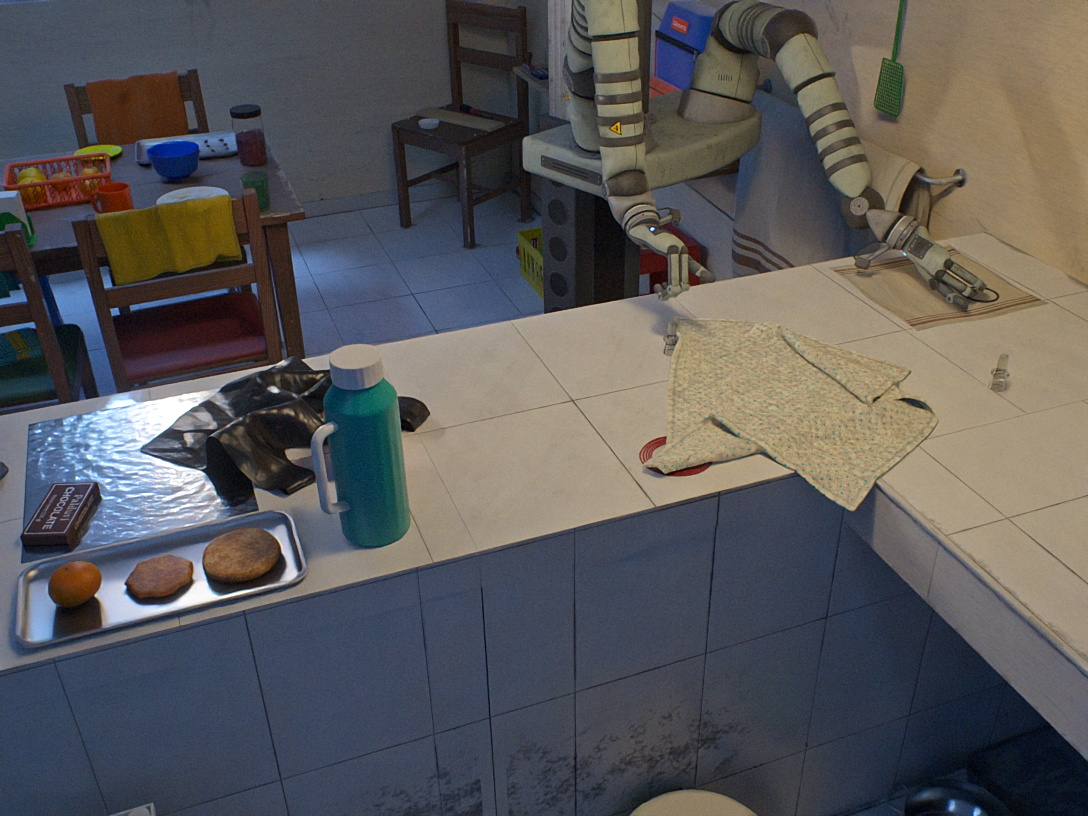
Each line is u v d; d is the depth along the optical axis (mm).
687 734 1728
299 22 4454
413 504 1471
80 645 1251
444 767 1563
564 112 2488
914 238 1953
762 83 2919
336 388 1298
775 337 1843
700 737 1744
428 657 1445
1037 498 1455
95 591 1299
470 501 1474
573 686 1576
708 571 1557
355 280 4281
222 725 1376
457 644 1452
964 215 2285
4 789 1304
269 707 1389
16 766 1293
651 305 1974
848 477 1512
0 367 2765
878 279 2049
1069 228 2026
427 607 1401
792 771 1886
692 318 1918
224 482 1523
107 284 4295
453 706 1508
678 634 1602
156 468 1556
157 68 4349
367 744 1484
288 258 2967
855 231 2477
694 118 2454
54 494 1479
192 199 2530
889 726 1925
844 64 2566
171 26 4292
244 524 1432
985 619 1337
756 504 1522
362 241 4617
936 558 1406
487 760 1588
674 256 1756
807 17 2054
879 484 1491
